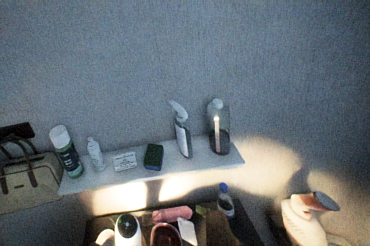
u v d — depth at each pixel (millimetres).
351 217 1112
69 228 1203
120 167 854
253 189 1092
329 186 1054
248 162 1015
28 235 1203
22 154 964
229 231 870
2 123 886
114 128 913
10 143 934
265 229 1203
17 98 835
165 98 852
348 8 714
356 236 1151
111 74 799
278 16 717
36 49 749
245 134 941
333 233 1163
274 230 1113
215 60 783
